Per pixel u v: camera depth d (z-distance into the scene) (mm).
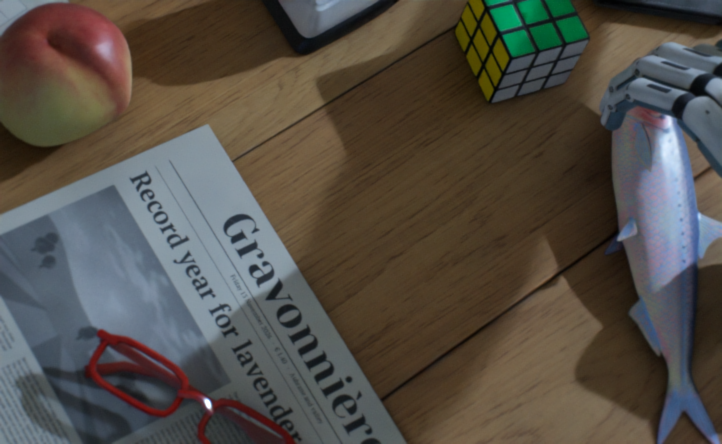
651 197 1212
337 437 1122
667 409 1175
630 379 1184
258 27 1254
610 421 1168
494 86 1244
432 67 1266
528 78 1248
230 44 1244
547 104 1269
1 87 1136
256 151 1209
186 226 1168
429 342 1169
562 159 1251
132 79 1217
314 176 1209
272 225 1187
